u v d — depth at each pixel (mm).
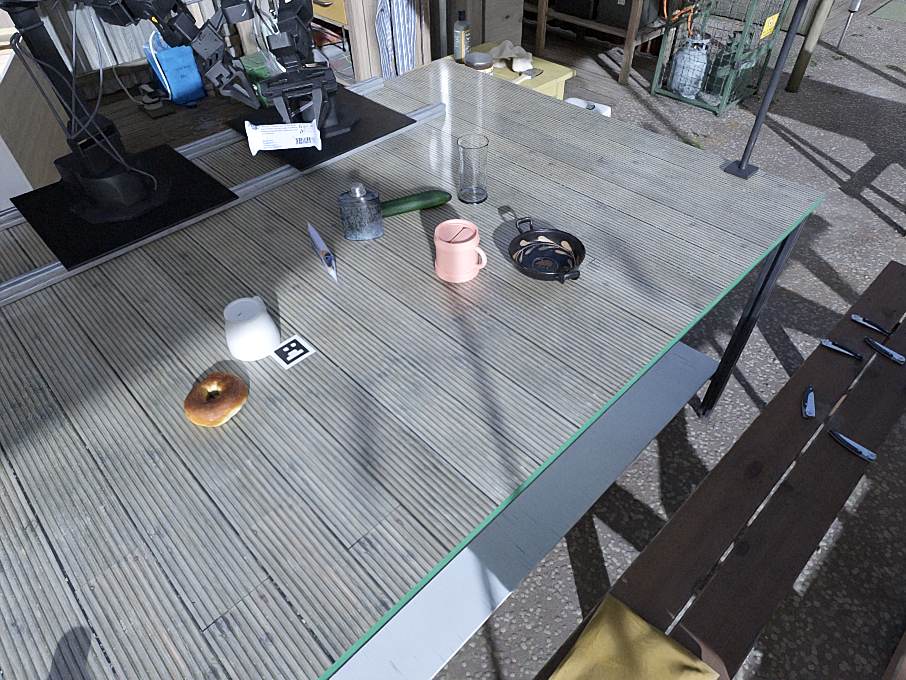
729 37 3572
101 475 842
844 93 3810
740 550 1172
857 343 1579
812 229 2719
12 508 807
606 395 932
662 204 1330
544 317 1066
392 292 1124
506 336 1032
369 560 745
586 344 1014
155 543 766
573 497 1493
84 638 683
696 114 3623
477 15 2641
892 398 1442
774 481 1283
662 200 1342
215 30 965
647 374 1788
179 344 1032
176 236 1273
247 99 1046
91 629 691
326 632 684
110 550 760
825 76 4018
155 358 1008
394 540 763
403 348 1015
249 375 976
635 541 1647
